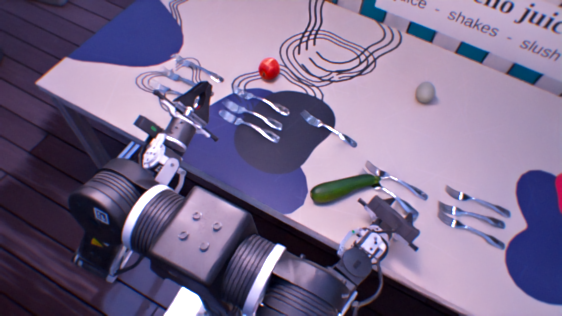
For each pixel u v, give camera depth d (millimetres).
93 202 510
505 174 1107
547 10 1194
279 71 1193
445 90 1258
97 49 1234
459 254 971
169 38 1283
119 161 565
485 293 925
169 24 1318
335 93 1214
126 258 727
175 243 480
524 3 1211
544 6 1190
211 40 1293
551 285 947
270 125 1131
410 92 1241
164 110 1130
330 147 1108
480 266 959
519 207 1054
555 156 1155
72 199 531
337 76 1252
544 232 1021
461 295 918
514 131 1192
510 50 1349
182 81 1192
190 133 793
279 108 1155
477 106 1233
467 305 907
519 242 1000
